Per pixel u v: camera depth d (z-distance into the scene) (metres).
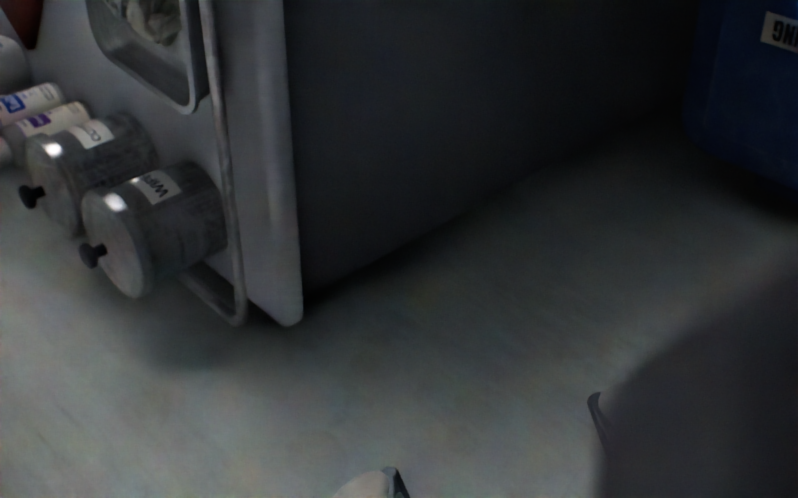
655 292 0.922
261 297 0.831
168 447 0.762
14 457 0.752
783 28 0.913
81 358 0.841
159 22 0.700
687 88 1.031
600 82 1.038
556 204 1.039
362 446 0.765
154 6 0.701
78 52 0.919
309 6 0.712
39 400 0.801
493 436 0.774
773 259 0.965
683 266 0.955
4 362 0.836
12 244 0.972
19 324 0.876
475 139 0.929
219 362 0.839
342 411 0.794
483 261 0.958
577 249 0.975
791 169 0.970
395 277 0.936
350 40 0.756
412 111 0.846
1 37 1.054
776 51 0.929
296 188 0.790
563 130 1.030
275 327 0.876
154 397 0.805
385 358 0.845
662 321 0.888
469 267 0.950
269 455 0.756
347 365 0.838
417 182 0.897
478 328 0.878
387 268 0.947
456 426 0.783
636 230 1.003
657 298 0.915
